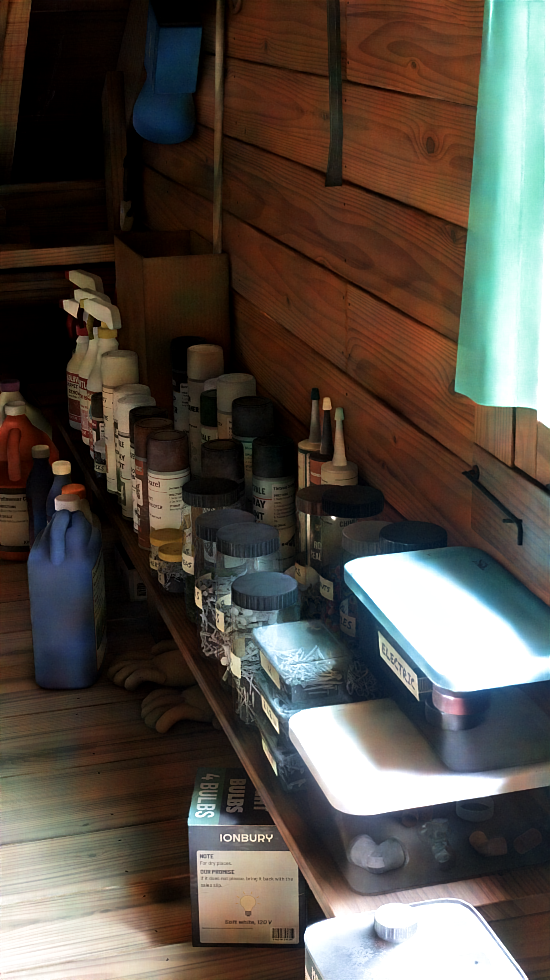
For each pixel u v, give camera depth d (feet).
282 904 5.975
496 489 5.660
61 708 8.027
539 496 5.305
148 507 8.153
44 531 8.336
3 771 7.406
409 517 6.775
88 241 11.107
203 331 9.429
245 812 5.959
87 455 9.848
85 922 6.222
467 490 6.093
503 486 5.595
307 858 5.373
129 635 8.891
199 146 9.908
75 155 12.727
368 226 6.915
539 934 5.278
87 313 10.098
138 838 6.818
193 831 5.890
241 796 6.074
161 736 7.721
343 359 7.455
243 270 9.135
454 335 6.065
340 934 4.570
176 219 10.788
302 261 7.952
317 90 7.433
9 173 11.708
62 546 7.999
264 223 8.589
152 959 5.982
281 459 7.707
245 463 7.943
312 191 7.670
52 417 11.201
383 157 6.641
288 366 8.404
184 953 6.016
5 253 10.799
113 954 6.028
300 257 7.983
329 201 7.423
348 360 7.389
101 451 9.264
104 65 11.516
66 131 12.336
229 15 8.870
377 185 6.750
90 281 10.385
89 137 12.487
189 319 9.382
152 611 8.765
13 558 10.002
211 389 8.722
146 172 11.649
